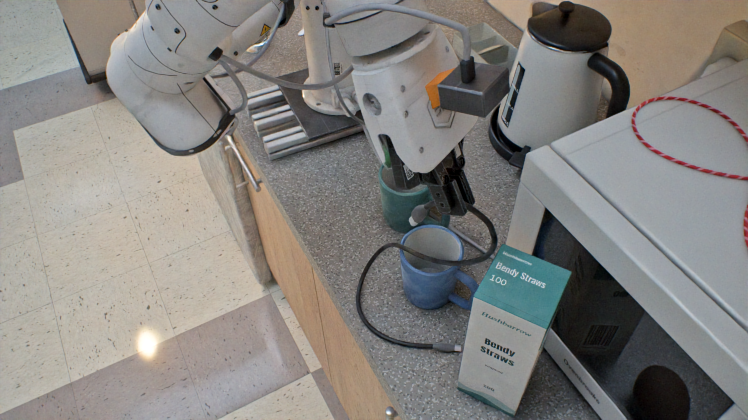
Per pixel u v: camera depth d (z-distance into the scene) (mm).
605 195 605
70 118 2504
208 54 523
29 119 2505
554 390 756
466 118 553
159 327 1864
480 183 983
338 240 914
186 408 1696
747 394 492
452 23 450
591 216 588
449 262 705
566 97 902
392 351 795
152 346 1823
